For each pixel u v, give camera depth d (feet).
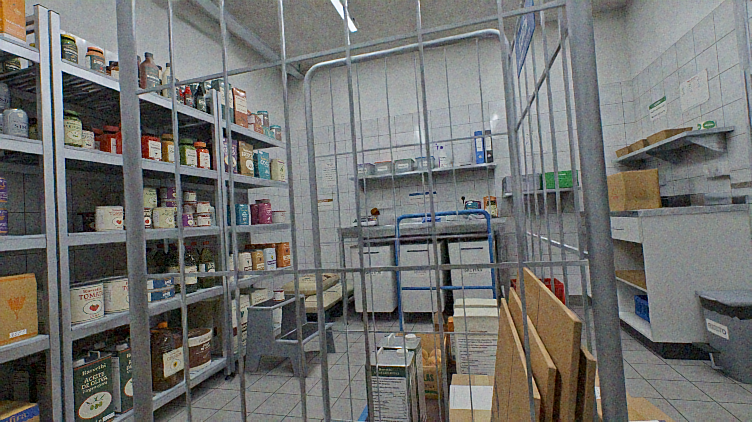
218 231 7.066
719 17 6.656
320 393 6.190
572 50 1.081
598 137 1.040
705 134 6.740
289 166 1.343
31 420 4.013
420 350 4.085
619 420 1.011
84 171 6.076
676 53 8.074
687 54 7.684
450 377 5.096
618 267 8.531
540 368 1.402
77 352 4.960
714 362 6.110
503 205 11.247
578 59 1.061
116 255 6.604
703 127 6.704
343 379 6.682
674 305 6.587
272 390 6.429
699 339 6.475
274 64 1.375
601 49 10.559
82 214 5.770
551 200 10.870
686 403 5.125
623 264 8.503
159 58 7.874
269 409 5.762
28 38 5.515
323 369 3.234
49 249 4.238
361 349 8.193
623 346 7.334
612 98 10.462
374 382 3.470
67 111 4.645
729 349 5.702
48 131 4.320
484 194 11.410
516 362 1.701
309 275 11.805
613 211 7.917
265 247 9.890
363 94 12.582
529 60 11.100
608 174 10.462
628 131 10.338
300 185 13.206
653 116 9.259
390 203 12.121
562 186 9.616
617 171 10.399
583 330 8.446
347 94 12.748
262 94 11.775
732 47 6.394
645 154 8.959
